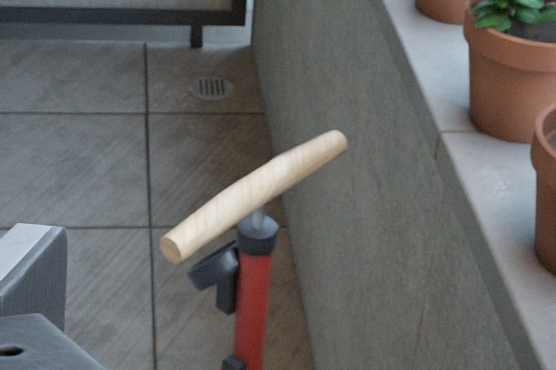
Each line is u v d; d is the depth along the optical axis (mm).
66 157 2237
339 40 1558
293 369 1782
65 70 2522
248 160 2271
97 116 2374
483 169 958
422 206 1122
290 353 1812
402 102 1203
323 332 1694
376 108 1328
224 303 1153
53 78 2489
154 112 2404
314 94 1768
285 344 1828
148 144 2299
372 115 1350
